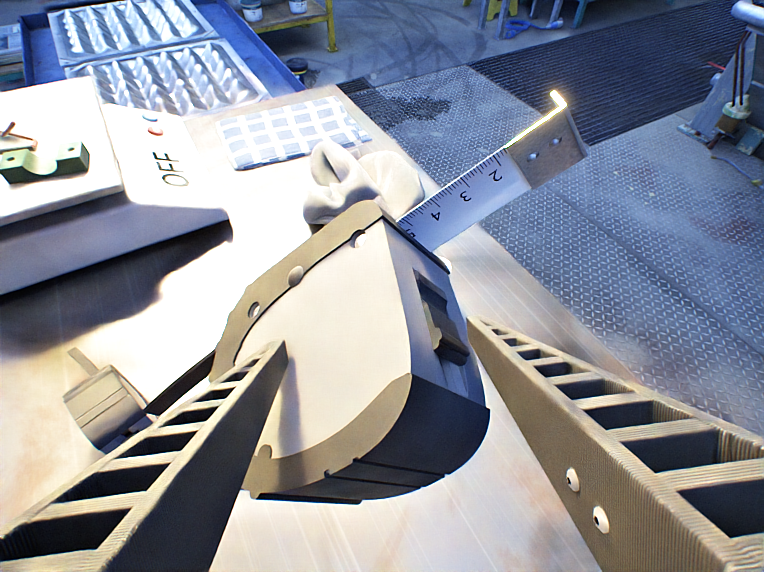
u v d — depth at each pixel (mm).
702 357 1406
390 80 2609
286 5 2742
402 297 95
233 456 65
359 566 307
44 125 470
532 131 103
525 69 2759
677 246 1738
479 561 310
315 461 89
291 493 96
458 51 2902
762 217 1865
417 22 3221
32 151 439
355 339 98
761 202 1932
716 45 3064
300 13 2650
